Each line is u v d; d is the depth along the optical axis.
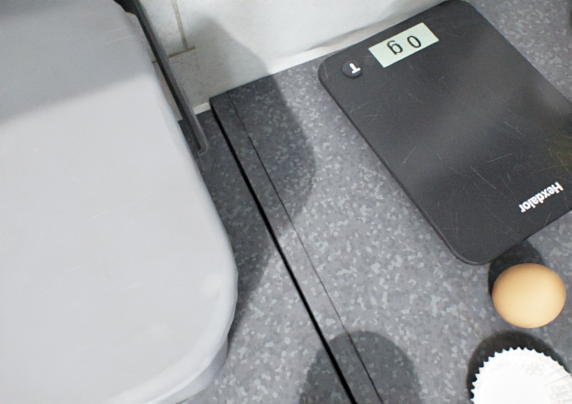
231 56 0.417
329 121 0.437
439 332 0.362
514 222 0.378
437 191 0.389
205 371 0.260
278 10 0.395
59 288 0.170
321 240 0.391
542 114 0.419
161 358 0.161
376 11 0.449
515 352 0.336
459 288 0.375
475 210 0.382
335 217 0.399
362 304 0.370
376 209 0.402
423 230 0.395
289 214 0.400
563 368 0.351
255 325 0.364
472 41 0.452
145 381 0.158
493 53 0.446
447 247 0.374
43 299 0.169
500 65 0.440
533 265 0.335
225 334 0.182
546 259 0.385
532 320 0.330
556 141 0.408
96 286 0.171
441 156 0.402
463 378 0.349
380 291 0.374
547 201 0.386
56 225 0.180
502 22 0.485
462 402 0.342
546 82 0.433
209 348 0.164
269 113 0.440
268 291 0.374
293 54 0.451
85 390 0.157
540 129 0.413
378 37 0.453
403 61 0.442
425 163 0.399
